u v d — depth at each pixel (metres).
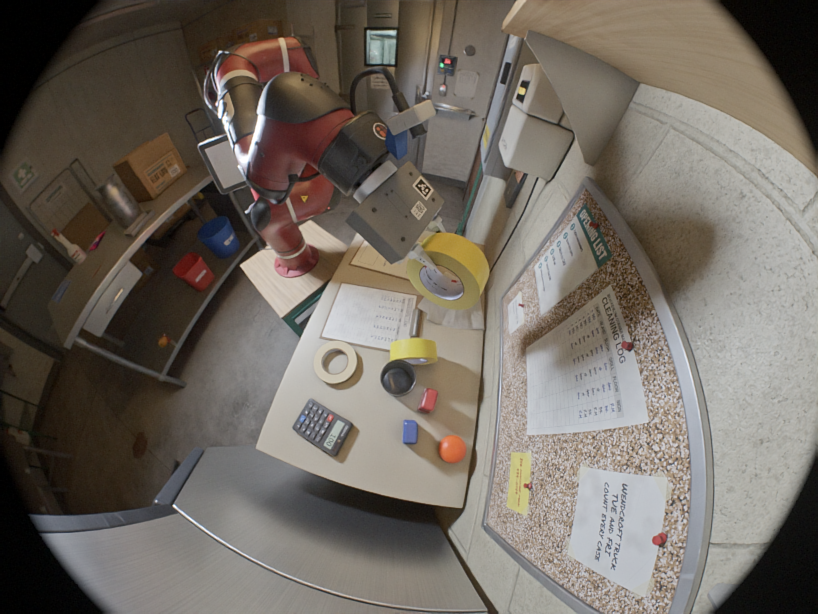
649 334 0.147
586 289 0.259
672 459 0.085
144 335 0.981
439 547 0.333
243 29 0.941
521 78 0.337
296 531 0.275
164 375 0.904
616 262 0.207
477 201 1.435
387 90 1.753
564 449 0.215
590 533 0.118
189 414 0.995
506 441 0.360
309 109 0.170
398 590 0.183
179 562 0.084
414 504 0.592
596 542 0.105
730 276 0.074
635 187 0.185
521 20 0.121
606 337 0.205
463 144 2.198
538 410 0.299
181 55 1.082
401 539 0.349
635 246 0.175
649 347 0.144
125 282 0.611
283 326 1.423
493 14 0.973
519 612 0.120
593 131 0.225
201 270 1.160
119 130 0.941
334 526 0.341
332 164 0.212
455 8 0.991
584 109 0.205
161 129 1.475
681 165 0.113
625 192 0.204
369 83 1.705
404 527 0.412
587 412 0.201
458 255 0.279
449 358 0.640
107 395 0.854
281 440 0.470
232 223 1.605
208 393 1.096
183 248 1.764
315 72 0.351
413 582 0.206
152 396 0.982
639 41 0.053
